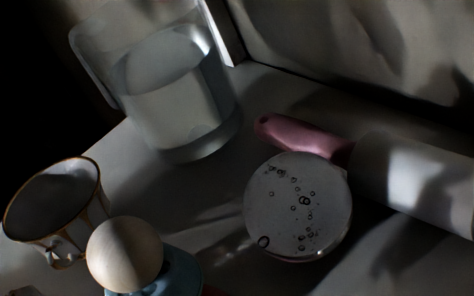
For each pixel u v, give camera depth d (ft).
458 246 1.228
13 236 1.547
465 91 1.376
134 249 1.060
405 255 1.266
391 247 1.296
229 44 2.050
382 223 1.355
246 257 1.439
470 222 1.127
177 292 1.126
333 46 1.678
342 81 1.769
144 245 1.073
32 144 7.272
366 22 1.490
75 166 1.711
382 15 1.423
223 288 1.394
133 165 1.910
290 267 1.365
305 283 1.315
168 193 1.737
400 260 1.262
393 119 1.601
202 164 1.777
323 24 1.641
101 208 1.602
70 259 1.576
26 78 6.937
